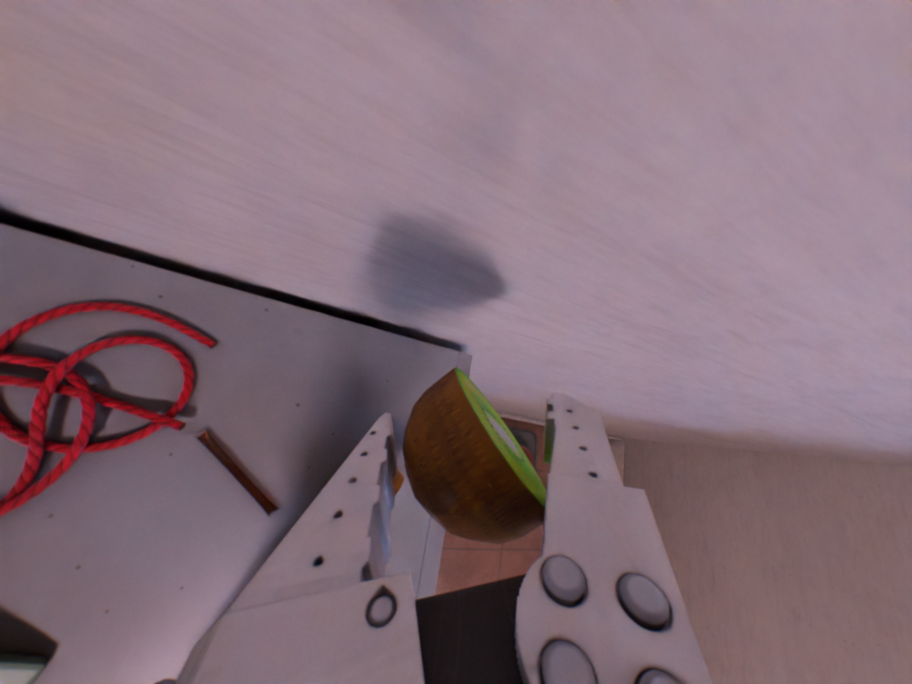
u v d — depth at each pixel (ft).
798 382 0.949
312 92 0.324
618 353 0.966
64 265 0.704
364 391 0.928
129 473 0.682
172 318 0.768
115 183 0.539
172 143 0.426
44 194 0.614
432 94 0.306
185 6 0.269
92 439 0.668
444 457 0.252
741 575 3.102
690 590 3.448
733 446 3.170
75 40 0.313
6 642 0.570
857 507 2.570
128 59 0.323
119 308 0.714
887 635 2.296
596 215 0.425
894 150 0.286
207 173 0.474
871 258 0.418
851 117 0.267
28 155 0.504
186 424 0.739
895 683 2.219
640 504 0.170
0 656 0.543
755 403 1.291
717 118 0.285
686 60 0.248
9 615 0.577
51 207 0.661
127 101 0.373
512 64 0.271
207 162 0.451
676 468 3.909
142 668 0.634
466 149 0.359
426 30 0.258
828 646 2.520
